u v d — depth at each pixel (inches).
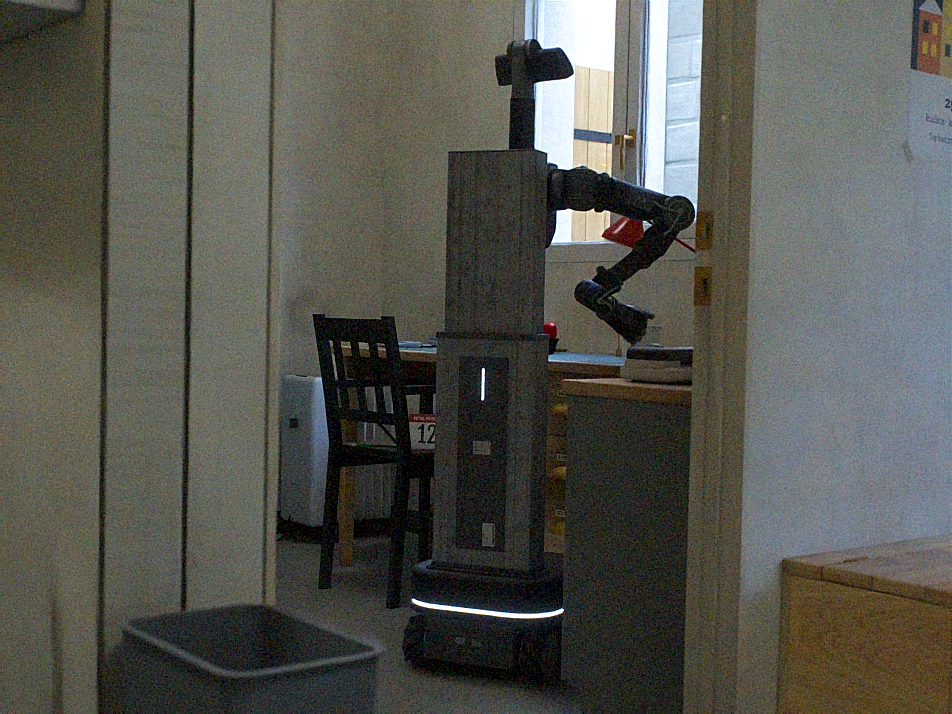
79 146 68.27
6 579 76.99
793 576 97.26
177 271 68.60
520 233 129.08
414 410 212.31
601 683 113.57
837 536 102.09
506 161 129.46
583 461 115.15
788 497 98.42
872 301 103.46
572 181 134.05
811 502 100.04
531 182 128.50
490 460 130.20
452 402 131.74
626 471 111.09
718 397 96.45
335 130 212.46
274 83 71.33
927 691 88.72
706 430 97.73
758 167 94.92
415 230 211.82
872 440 104.20
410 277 212.95
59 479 70.63
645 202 135.09
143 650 63.67
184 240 68.76
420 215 210.75
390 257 217.24
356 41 214.10
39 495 72.88
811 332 99.21
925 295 107.58
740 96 95.06
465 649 129.39
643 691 109.71
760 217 95.27
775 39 95.42
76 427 68.79
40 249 72.56
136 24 66.71
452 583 129.85
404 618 154.30
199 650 68.63
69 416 69.51
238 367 70.92
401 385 158.30
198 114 68.93
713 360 96.80
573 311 183.23
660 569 108.14
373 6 215.75
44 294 72.14
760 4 94.08
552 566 135.51
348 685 60.44
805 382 99.03
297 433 201.03
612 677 112.53
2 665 77.59
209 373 69.92
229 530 71.01
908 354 106.55
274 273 71.80
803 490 99.42
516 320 129.47
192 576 69.83
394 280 216.40
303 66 208.50
